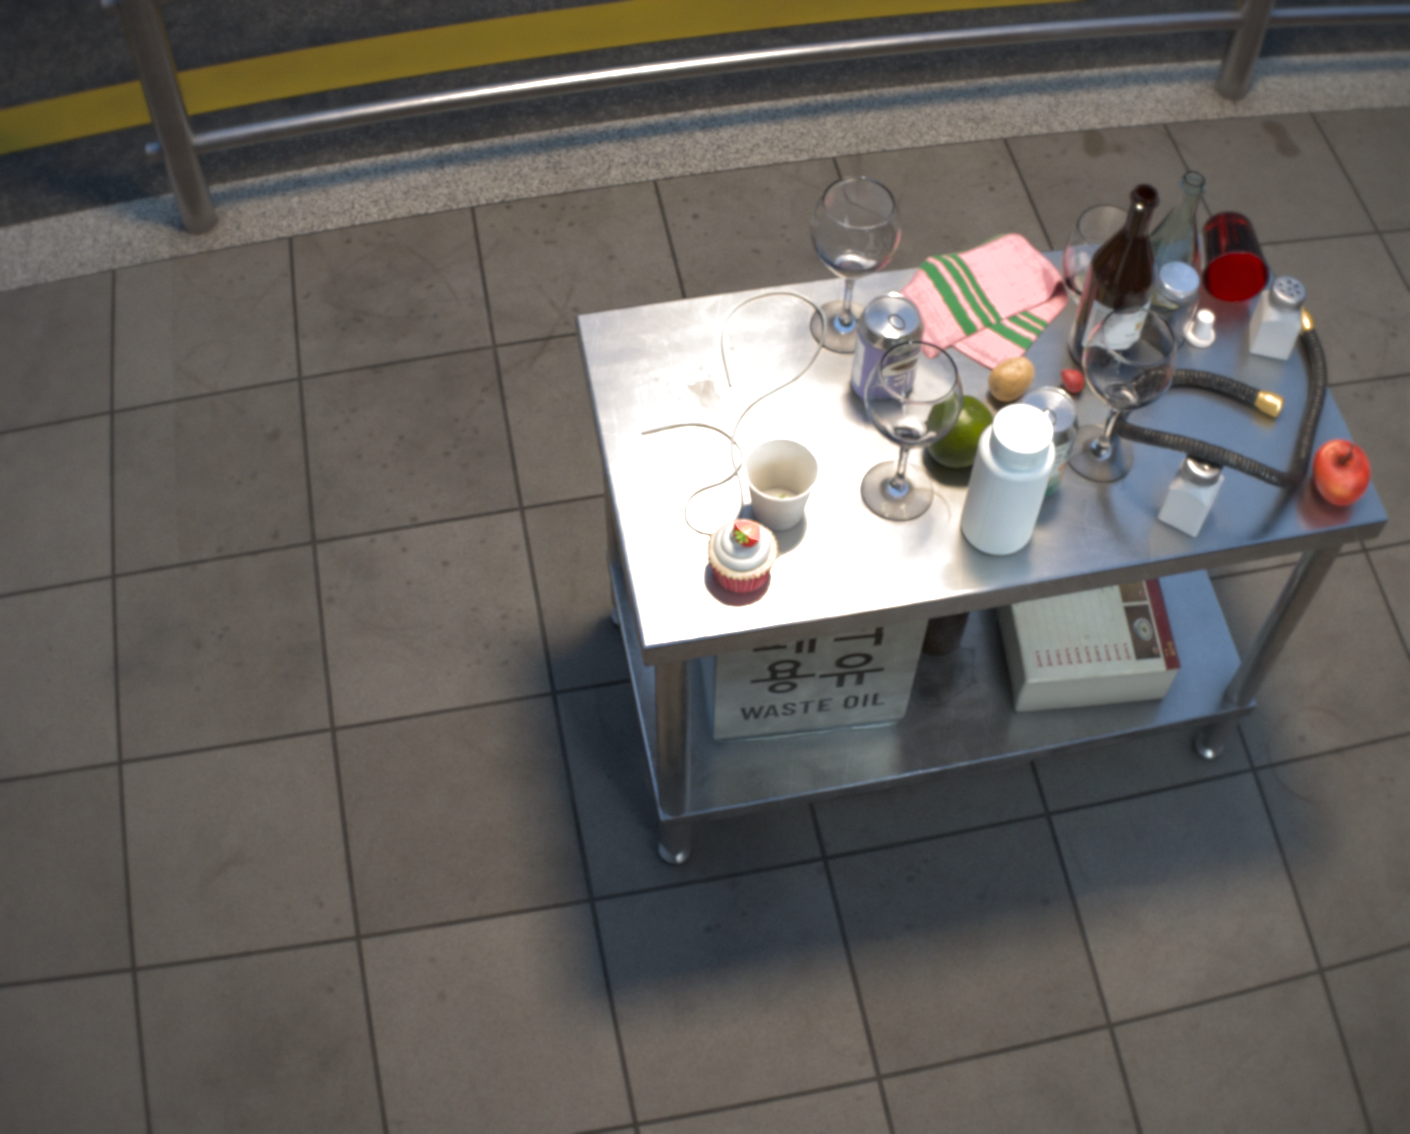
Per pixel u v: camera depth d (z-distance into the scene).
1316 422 1.811
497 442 2.553
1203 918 2.185
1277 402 1.815
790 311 1.893
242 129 2.622
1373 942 2.164
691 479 1.777
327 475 2.520
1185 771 2.294
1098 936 2.173
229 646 2.371
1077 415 1.828
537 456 2.541
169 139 2.571
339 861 2.211
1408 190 2.876
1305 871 2.218
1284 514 1.768
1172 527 1.757
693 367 1.851
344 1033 2.091
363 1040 2.087
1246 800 2.272
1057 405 1.687
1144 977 2.143
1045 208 2.816
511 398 2.595
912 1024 2.112
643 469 1.782
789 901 2.195
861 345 1.754
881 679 2.035
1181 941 2.168
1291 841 2.241
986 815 2.260
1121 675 2.091
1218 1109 2.050
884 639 1.951
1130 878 2.214
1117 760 2.302
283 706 2.325
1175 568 1.758
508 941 2.161
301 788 2.263
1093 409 1.832
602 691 2.346
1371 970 2.143
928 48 2.758
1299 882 2.210
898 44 2.744
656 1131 2.037
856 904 2.194
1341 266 2.773
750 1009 2.120
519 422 2.572
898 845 2.237
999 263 1.924
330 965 2.137
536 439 2.557
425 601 2.413
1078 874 2.217
